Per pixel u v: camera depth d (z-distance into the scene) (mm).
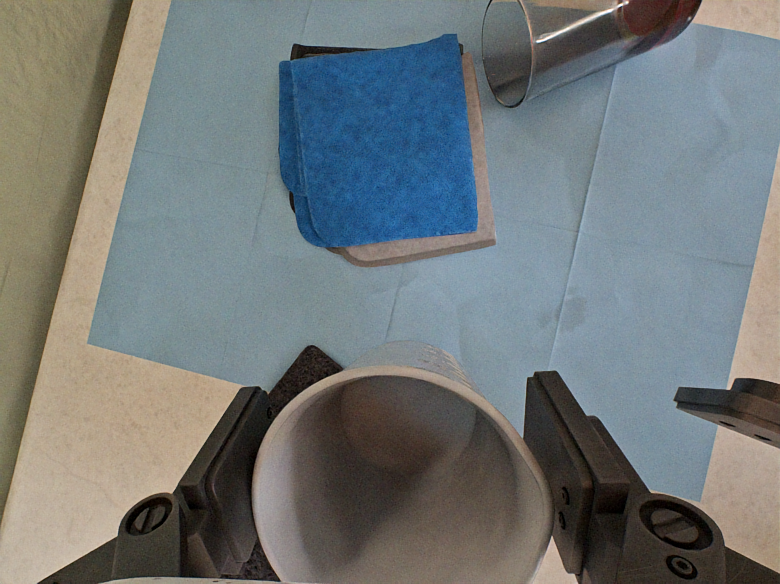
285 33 269
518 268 246
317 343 259
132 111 280
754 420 97
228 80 272
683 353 234
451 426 180
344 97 240
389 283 255
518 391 244
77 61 341
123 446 271
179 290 270
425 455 183
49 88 322
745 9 237
